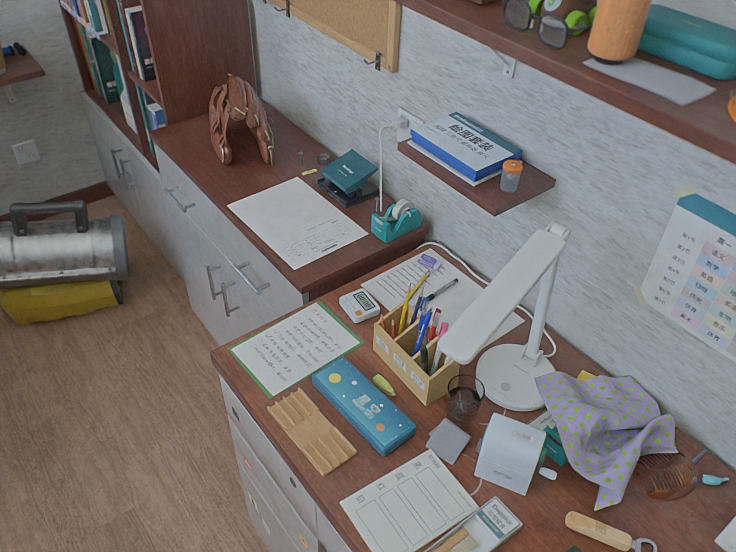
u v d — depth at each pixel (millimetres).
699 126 714
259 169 1706
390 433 1117
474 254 1477
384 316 1246
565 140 1135
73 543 1742
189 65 1814
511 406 1179
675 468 1109
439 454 1115
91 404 2077
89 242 2200
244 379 1228
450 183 1185
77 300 2285
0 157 2536
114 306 2404
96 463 1921
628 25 775
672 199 1011
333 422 1161
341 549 1090
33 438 1979
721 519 1042
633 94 767
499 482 1068
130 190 2528
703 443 1157
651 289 1112
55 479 1880
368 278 1446
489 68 1211
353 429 1151
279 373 1238
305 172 1700
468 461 1109
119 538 1755
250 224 1531
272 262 1453
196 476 1898
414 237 1529
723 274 991
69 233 2191
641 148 1019
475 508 1040
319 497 1053
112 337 2291
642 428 1140
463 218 1457
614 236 1132
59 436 1987
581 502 1058
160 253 2632
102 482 1876
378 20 1400
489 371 1232
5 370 2170
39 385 2128
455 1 982
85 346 2257
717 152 706
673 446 1114
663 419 1113
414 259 1495
